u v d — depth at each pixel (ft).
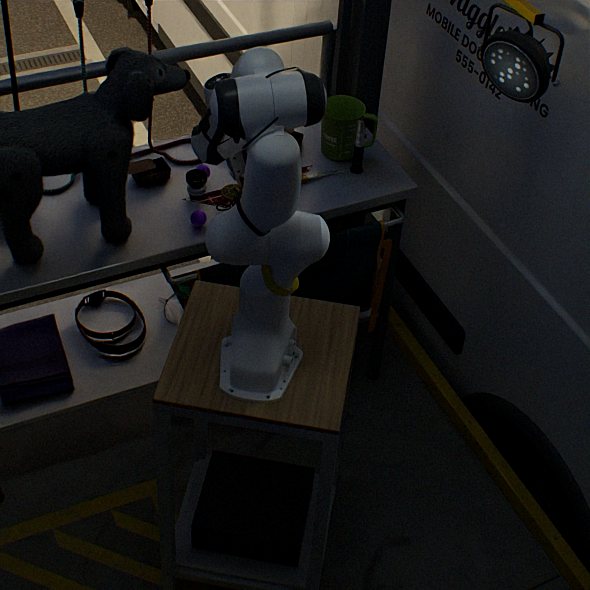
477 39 9.175
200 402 7.037
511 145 8.938
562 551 8.963
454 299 10.399
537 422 9.420
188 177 8.864
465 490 9.683
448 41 9.582
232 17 14.684
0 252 8.162
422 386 10.725
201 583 8.731
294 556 8.286
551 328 8.890
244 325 7.121
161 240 8.404
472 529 9.332
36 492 9.370
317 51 12.199
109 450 9.816
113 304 10.059
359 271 9.127
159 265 8.424
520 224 9.071
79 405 9.031
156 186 8.981
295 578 8.298
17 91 8.202
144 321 9.772
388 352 11.094
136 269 8.261
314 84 6.116
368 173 9.324
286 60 13.212
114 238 8.309
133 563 8.844
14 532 9.008
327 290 9.204
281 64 6.388
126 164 8.012
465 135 9.608
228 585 8.319
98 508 9.277
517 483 9.544
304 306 7.865
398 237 9.601
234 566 8.354
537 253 8.919
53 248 8.242
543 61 7.430
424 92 10.145
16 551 8.856
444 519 9.406
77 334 9.702
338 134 9.240
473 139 9.493
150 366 9.437
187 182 8.775
